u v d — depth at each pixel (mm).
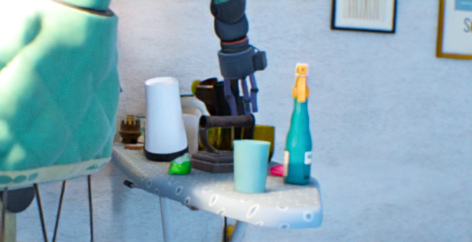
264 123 2481
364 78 2517
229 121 1655
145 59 2399
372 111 2535
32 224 2403
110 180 2425
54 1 1143
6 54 1071
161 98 1721
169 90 1719
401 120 2555
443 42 2532
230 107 1778
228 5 1642
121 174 2428
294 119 1484
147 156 1784
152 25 2390
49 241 2418
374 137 2546
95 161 1268
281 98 2481
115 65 1286
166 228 2066
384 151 2558
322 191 2539
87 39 1167
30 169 1124
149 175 1553
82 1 1160
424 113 2565
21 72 1083
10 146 1094
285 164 1488
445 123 2582
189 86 2430
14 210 1251
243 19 1690
